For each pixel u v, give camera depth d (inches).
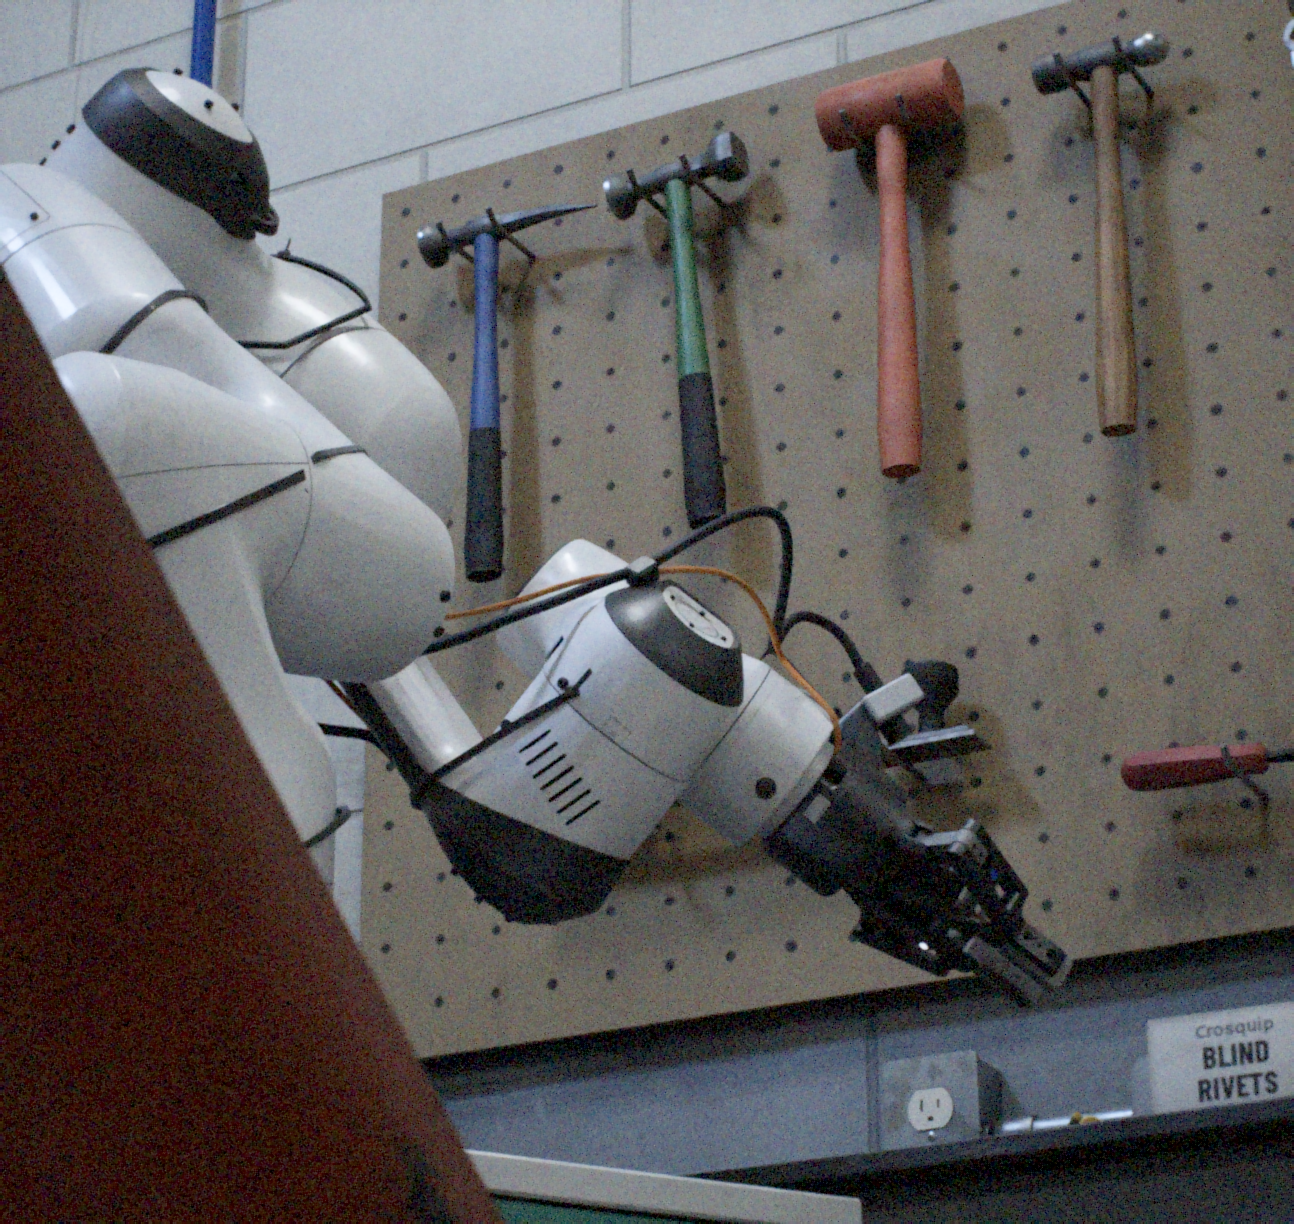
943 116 103.43
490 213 109.06
